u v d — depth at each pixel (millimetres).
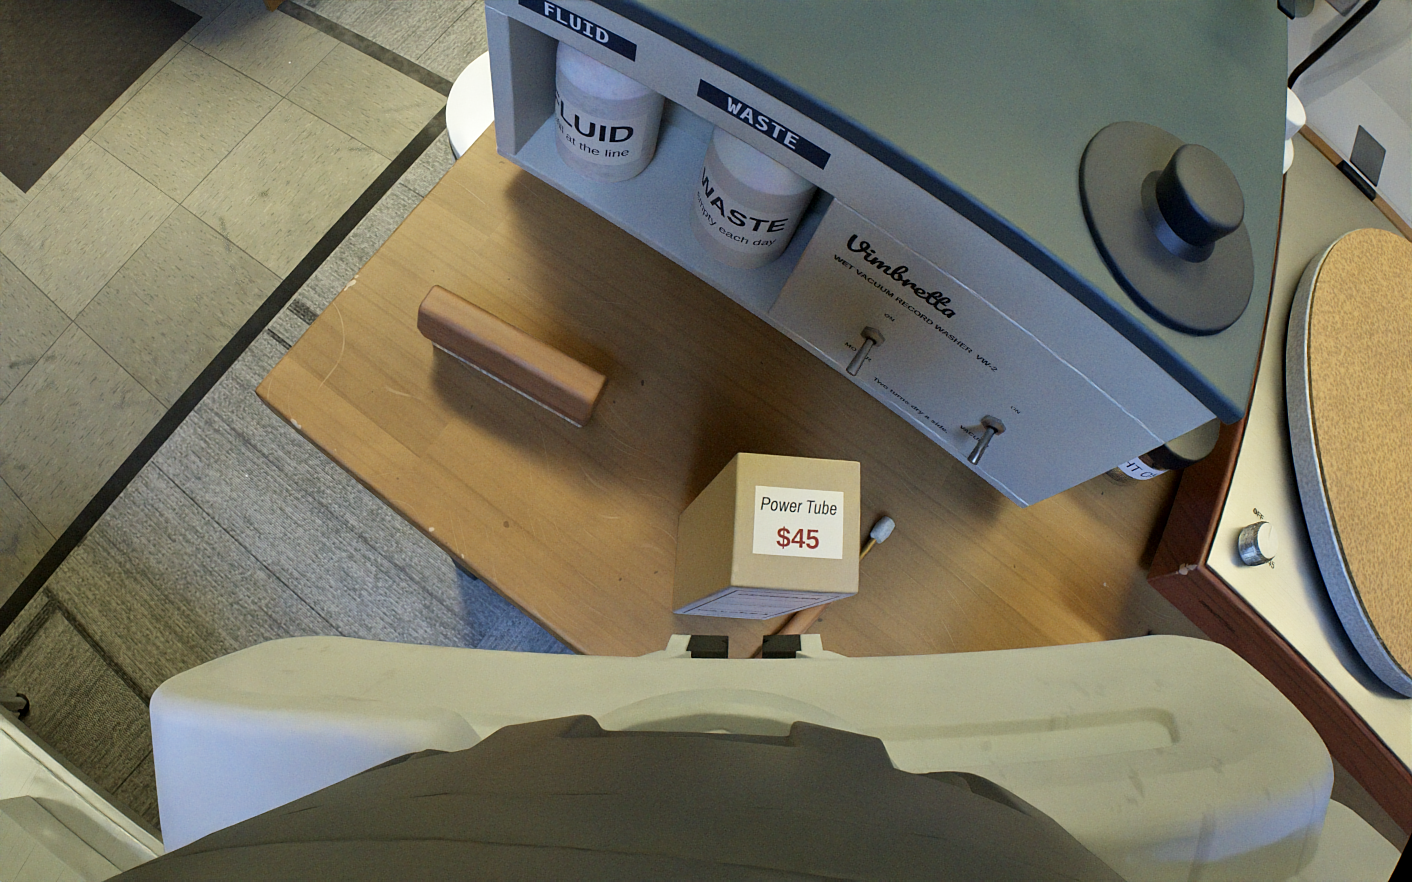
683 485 410
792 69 272
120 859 1025
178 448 1406
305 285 1478
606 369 440
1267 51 234
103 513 1386
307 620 1261
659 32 298
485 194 492
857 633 364
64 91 1778
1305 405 259
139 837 1044
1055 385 273
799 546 273
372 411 455
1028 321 263
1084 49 253
